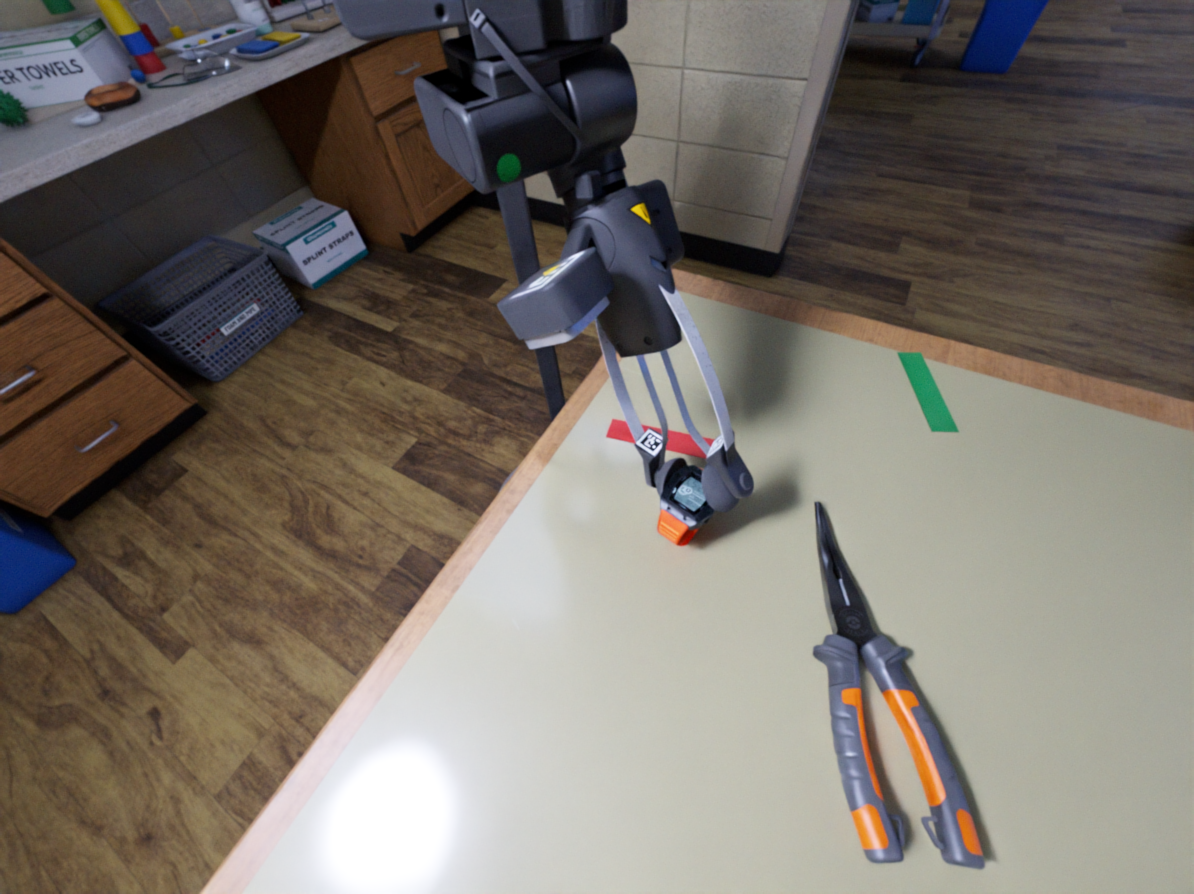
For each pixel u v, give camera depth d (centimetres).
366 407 152.5
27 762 99.1
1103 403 45.2
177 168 165.2
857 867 27.4
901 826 26.7
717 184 161.2
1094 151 213.0
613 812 29.7
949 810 26.5
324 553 122.7
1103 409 44.7
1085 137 221.1
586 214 26.3
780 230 161.7
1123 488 39.9
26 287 104.7
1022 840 27.5
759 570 38.1
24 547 114.8
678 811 29.5
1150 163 203.6
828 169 221.2
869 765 28.1
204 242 172.9
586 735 32.2
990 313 156.7
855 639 33.1
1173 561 36.1
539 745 32.1
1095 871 26.5
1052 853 27.1
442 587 39.3
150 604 117.9
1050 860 26.9
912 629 34.6
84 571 124.8
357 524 127.1
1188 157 204.2
